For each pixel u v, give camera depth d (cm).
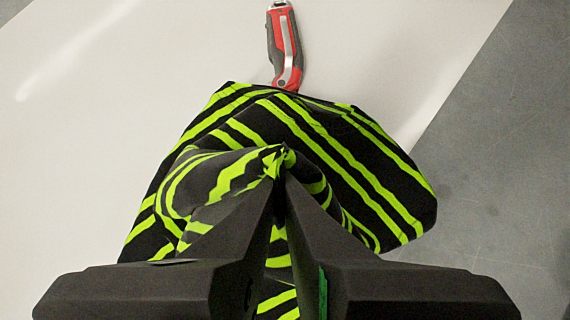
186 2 33.8
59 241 26.5
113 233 26.6
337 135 26.3
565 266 24.3
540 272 24.3
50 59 32.3
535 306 23.6
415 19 31.8
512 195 26.2
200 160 17.0
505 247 24.9
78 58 32.2
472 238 25.3
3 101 31.0
